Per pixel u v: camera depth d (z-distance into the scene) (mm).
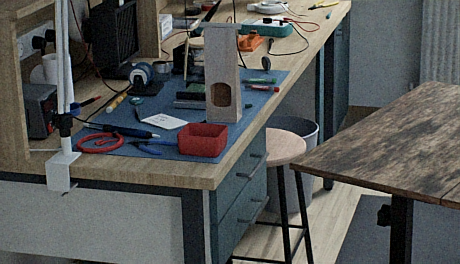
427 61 4409
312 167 1956
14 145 2141
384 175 1906
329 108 3740
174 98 2545
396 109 2287
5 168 2168
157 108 2470
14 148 2144
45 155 2179
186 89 2512
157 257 2224
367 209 3674
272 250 3383
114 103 2472
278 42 3077
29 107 2246
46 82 2464
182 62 2759
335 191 3857
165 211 2174
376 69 4615
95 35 2679
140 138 2261
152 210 2183
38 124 2256
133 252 2238
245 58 2908
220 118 2352
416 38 4507
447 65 4390
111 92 2619
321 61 3794
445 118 2216
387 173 1915
